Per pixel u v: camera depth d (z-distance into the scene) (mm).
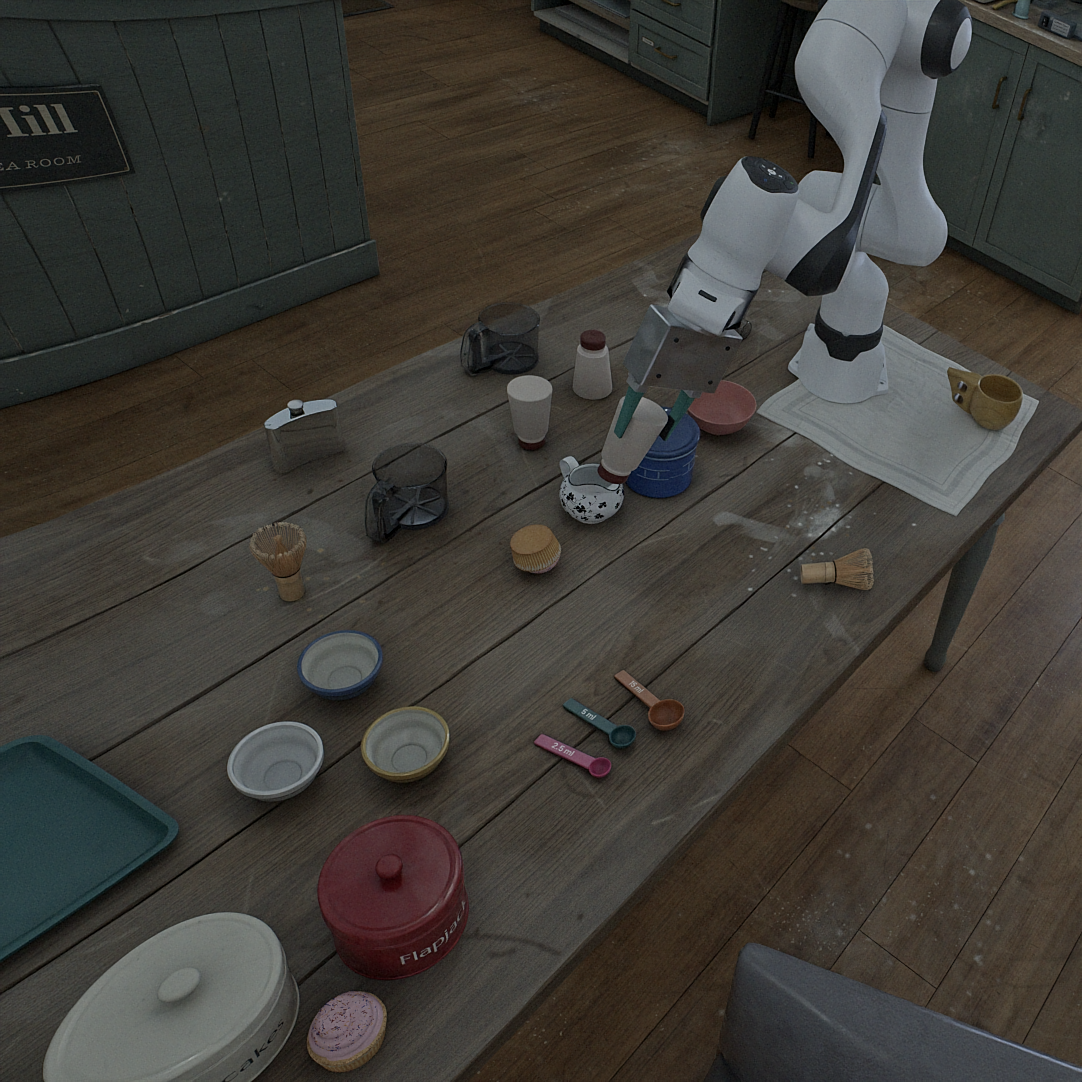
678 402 1284
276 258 2751
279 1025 910
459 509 1446
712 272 1149
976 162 3710
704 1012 1770
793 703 1335
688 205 3782
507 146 3790
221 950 891
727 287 1158
